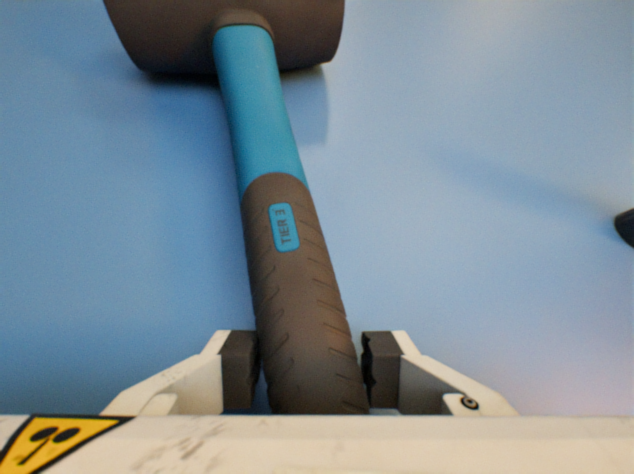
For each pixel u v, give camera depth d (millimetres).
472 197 152
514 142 176
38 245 114
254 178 96
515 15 259
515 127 183
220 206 132
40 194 124
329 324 80
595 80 222
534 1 278
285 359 76
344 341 80
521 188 159
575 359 117
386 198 145
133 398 60
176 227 124
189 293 112
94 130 144
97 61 168
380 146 162
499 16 254
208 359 76
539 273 134
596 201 161
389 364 80
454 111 184
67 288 108
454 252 134
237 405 81
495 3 266
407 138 167
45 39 172
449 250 135
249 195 95
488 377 110
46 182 127
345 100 177
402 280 125
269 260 85
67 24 181
